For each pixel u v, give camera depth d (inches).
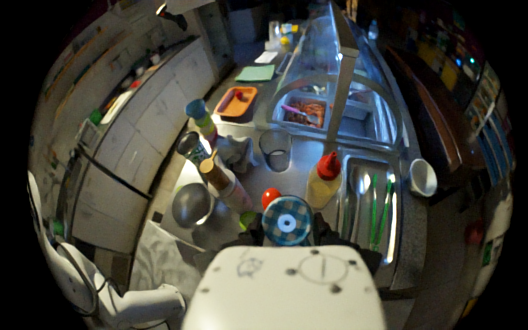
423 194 12.28
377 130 19.61
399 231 13.29
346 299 2.15
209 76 77.30
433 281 28.65
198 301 2.24
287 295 2.42
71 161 27.46
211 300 2.29
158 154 57.96
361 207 15.16
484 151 21.00
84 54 17.05
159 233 18.50
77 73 18.53
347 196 15.62
